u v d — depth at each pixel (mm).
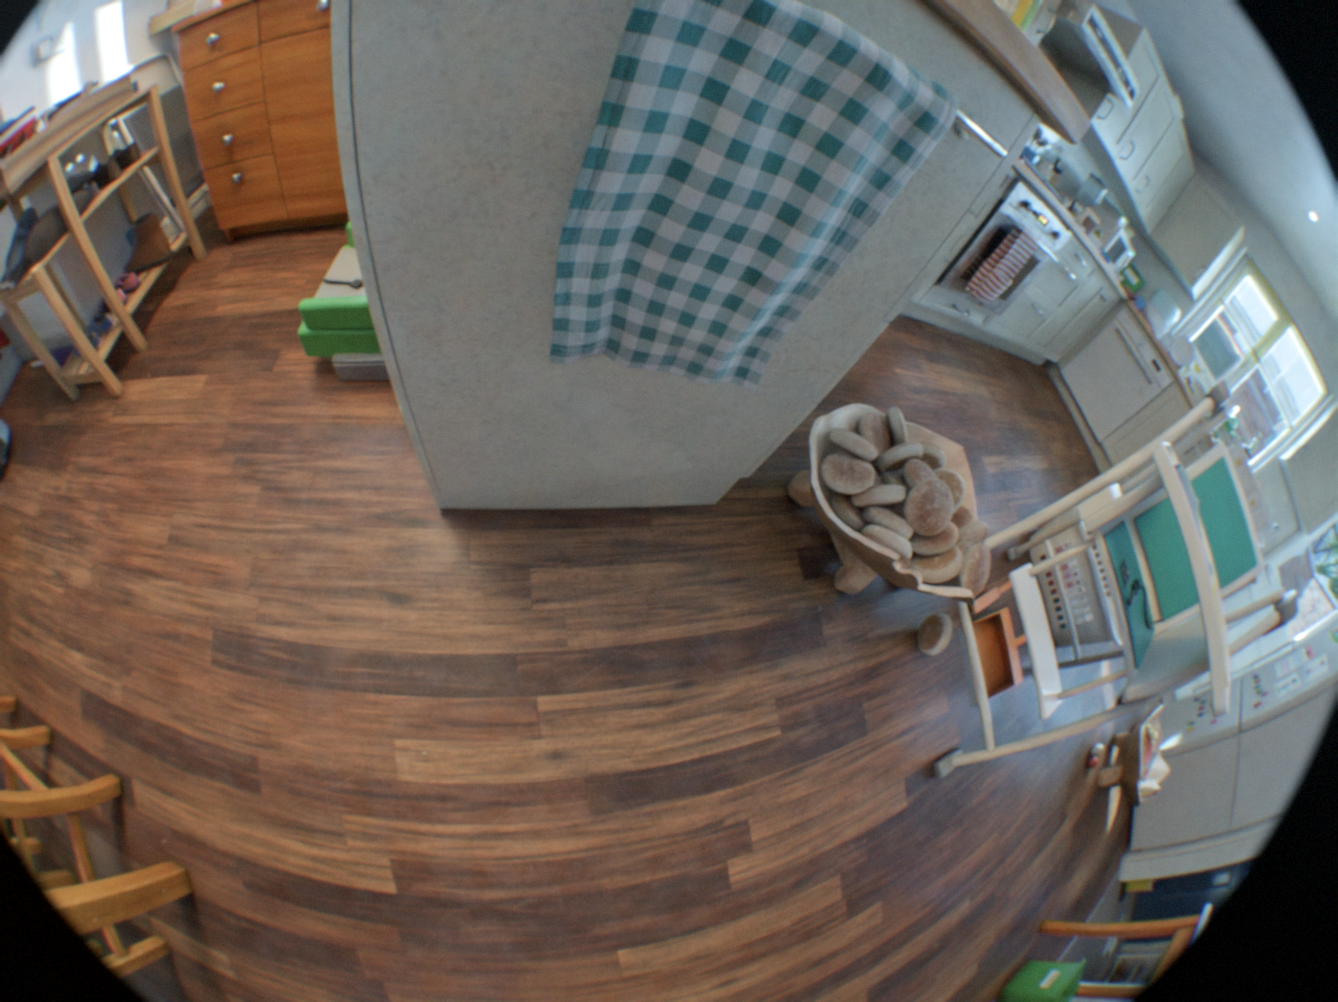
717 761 615
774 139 220
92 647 295
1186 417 367
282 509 641
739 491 929
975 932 342
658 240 286
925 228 331
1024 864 462
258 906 206
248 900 204
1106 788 591
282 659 508
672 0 138
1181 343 1080
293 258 973
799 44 159
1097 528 507
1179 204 831
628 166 227
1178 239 941
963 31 147
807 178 239
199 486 589
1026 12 133
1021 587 612
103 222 467
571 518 802
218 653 458
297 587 582
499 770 532
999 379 1707
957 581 636
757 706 685
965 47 163
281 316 858
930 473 711
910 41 172
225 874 214
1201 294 942
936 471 766
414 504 732
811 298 343
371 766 470
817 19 143
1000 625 879
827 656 767
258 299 865
